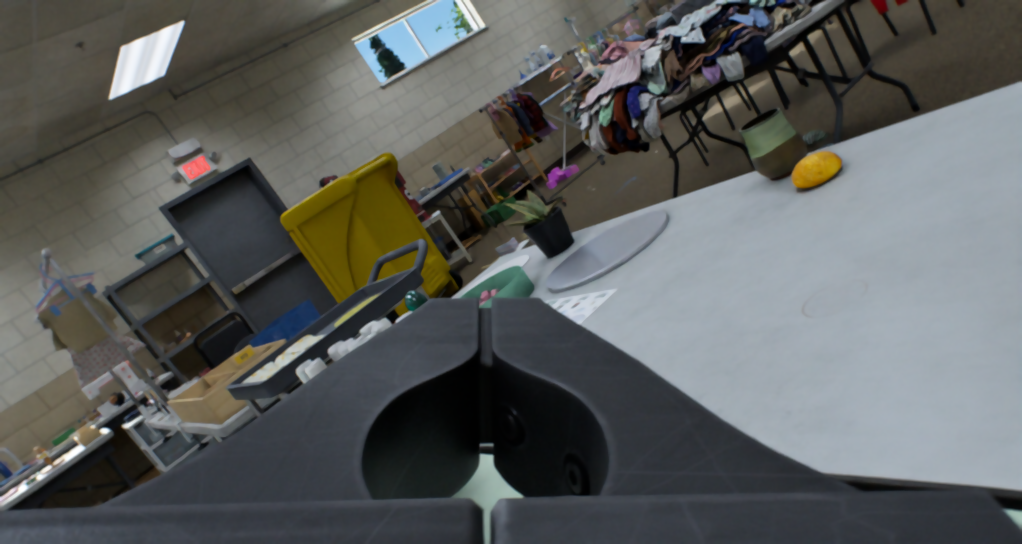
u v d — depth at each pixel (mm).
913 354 605
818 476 79
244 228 7753
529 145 7004
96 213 6917
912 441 519
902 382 581
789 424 617
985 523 60
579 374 100
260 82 7931
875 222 866
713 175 4704
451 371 102
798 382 664
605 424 89
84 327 3414
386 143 8602
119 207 7028
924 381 567
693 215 1327
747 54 2876
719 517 60
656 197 5080
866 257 801
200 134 7520
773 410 648
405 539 57
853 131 3830
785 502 61
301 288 7966
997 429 485
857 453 540
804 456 571
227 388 2181
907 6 5869
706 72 2919
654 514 60
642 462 82
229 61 7794
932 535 58
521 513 60
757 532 58
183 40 6366
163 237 7185
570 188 7720
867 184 983
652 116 3066
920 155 966
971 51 3873
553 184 8523
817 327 730
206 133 7552
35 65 5081
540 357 105
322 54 8360
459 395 105
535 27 10067
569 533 58
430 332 113
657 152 6603
